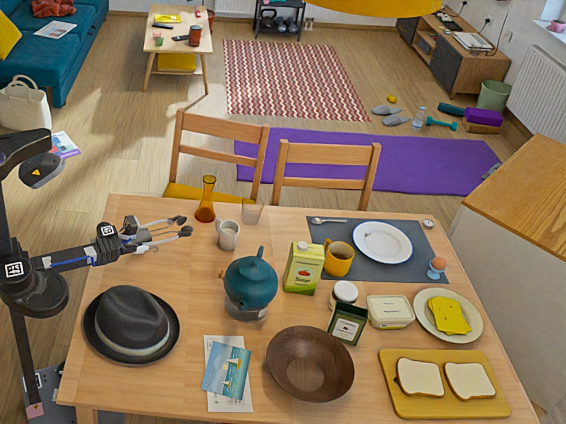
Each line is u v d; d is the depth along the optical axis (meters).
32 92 3.372
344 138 3.394
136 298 1.372
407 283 1.532
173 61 4.051
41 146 1.255
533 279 1.668
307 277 1.462
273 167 3.107
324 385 1.220
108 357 1.285
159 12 4.449
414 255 1.635
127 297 1.378
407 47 4.784
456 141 3.361
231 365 1.280
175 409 1.170
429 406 1.150
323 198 2.858
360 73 4.283
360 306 1.456
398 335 1.360
